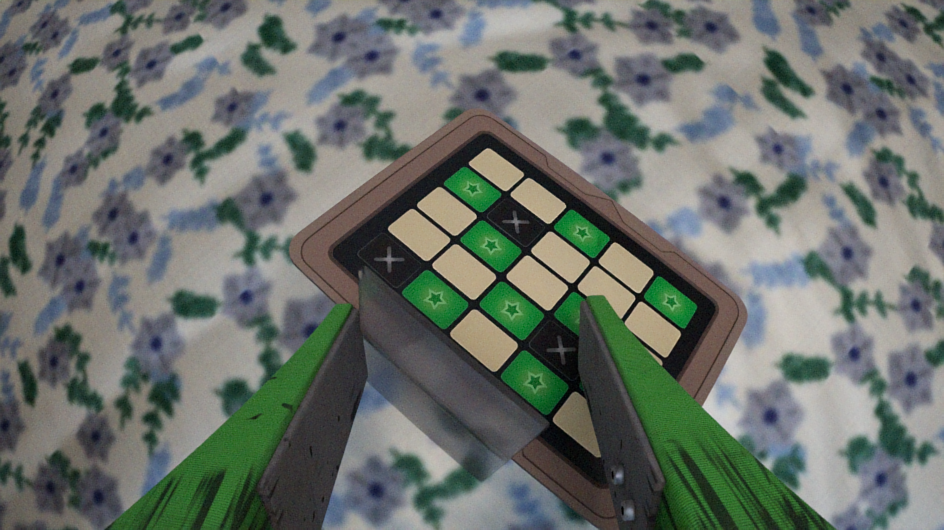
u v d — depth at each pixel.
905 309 0.119
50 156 0.152
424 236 0.117
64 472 0.120
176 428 0.123
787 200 0.131
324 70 0.151
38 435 0.124
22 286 0.138
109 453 0.122
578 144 0.139
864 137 0.135
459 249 0.117
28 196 0.148
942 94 0.138
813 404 0.115
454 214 0.122
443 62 0.149
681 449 0.055
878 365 0.116
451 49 0.150
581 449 0.098
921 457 0.108
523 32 0.151
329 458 0.077
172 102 0.153
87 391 0.127
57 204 0.146
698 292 0.122
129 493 0.118
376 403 0.123
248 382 0.126
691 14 0.150
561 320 0.112
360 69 0.150
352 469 0.118
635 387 0.069
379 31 0.154
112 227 0.141
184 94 0.153
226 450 0.058
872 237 0.126
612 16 0.151
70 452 0.122
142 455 0.121
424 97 0.146
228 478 0.053
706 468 0.052
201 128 0.149
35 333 0.133
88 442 0.123
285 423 0.065
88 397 0.127
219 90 0.152
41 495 0.119
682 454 0.054
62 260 0.140
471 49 0.150
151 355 0.129
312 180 0.141
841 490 0.108
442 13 0.155
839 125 0.136
